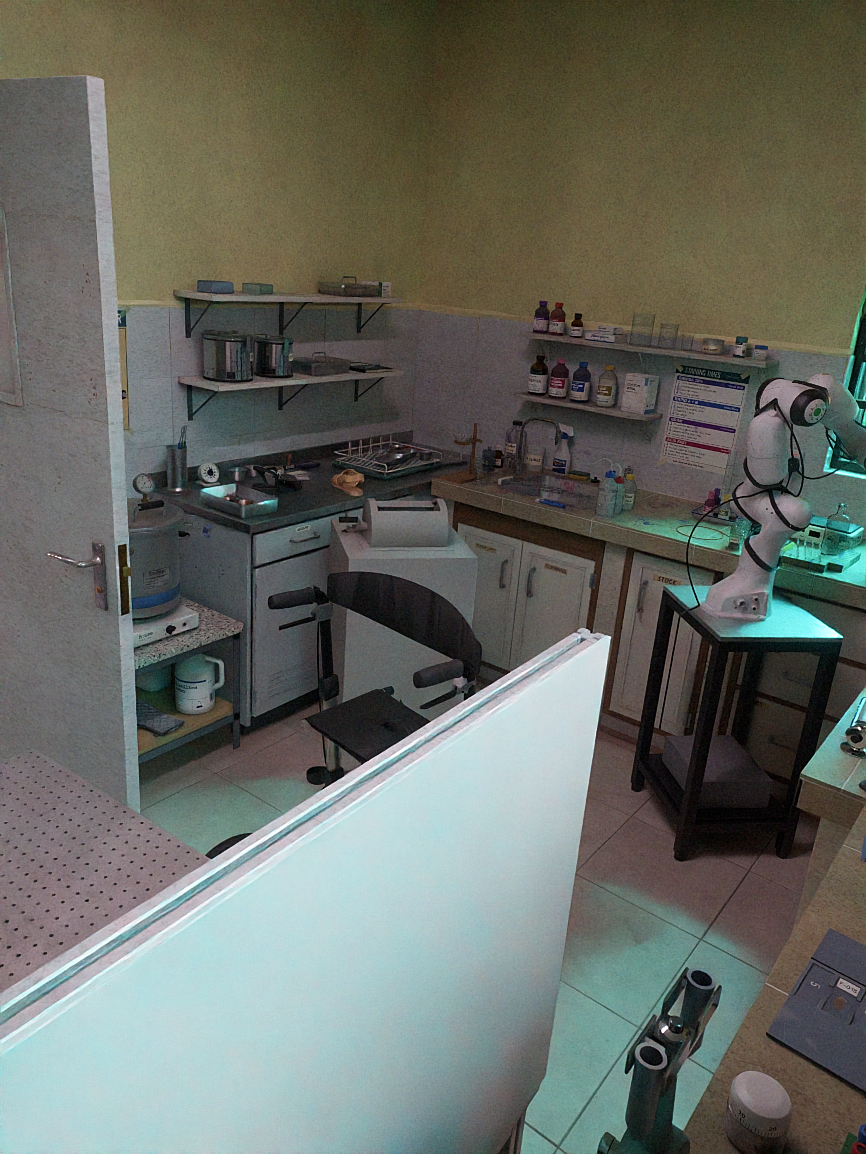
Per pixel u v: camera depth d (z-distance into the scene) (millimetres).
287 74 3385
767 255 3318
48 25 2674
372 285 3762
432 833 736
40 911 1388
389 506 3086
